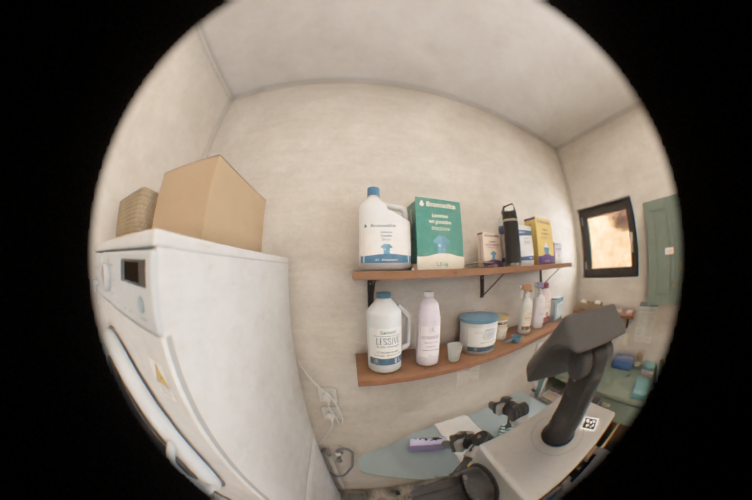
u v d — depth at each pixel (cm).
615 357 43.7
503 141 97.2
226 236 31.4
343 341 71.4
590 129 64.4
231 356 23.3
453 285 81.5
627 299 49.8
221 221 29.0
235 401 19.4
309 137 74.5
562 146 104.8
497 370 83.9
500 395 83.8
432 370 55.6
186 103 29.8
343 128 77.7
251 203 42.7
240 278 31.2
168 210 20.2
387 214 62.2
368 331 58.9
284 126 72.4
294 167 72.5
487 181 90.1
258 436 20.6
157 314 8.8
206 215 23.5
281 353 48.9
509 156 96.6
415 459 46.8
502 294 86.6
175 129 31.4
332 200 74.7
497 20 23.8
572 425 9.5
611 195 64.3
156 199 20.2
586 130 69.0
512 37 30.9
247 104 68.3
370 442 68.1
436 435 61.5
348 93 79.8
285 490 14.5
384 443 69.3
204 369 14.9
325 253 72.8
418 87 87.1
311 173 73.7
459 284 82.1
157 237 9.7
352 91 80.3
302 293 70.0
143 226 16.6
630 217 48.8
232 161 66.3
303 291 70.1
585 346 12.7
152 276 8.8
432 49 55.7
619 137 36.2
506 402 51.1
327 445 63.6
